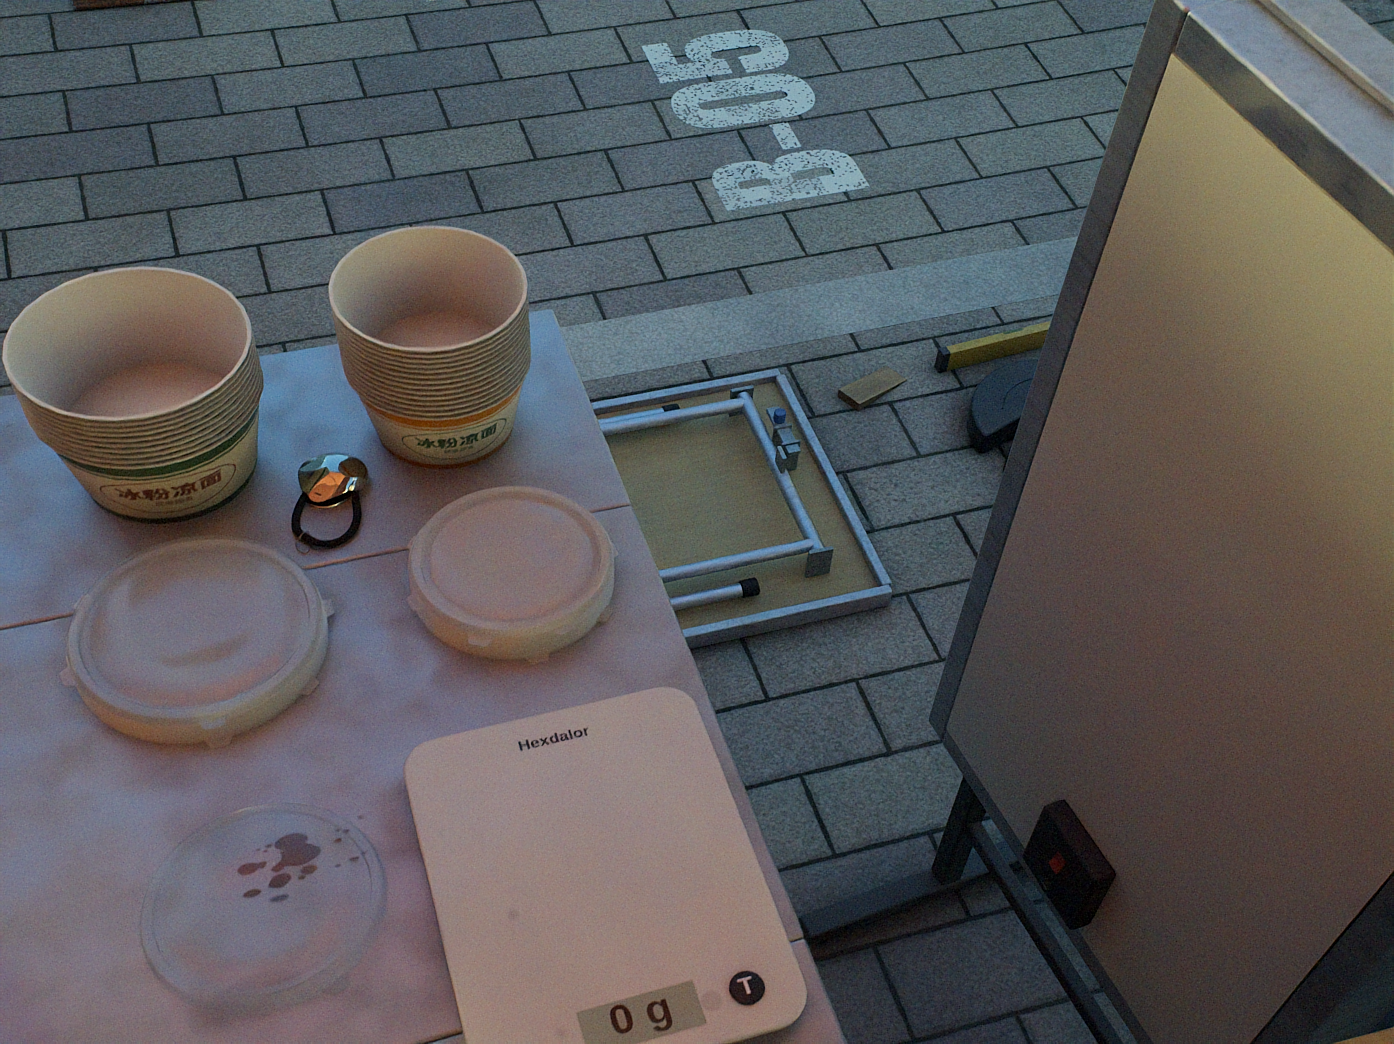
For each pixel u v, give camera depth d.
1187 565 1.128
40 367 1.022
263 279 2.455
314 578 1.033
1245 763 1.141
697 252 2.543
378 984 0.862
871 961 1.786
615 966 0.854
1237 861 1.191
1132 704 1.255
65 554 1.037
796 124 2.767
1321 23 0.941
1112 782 1.323
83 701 0.967
